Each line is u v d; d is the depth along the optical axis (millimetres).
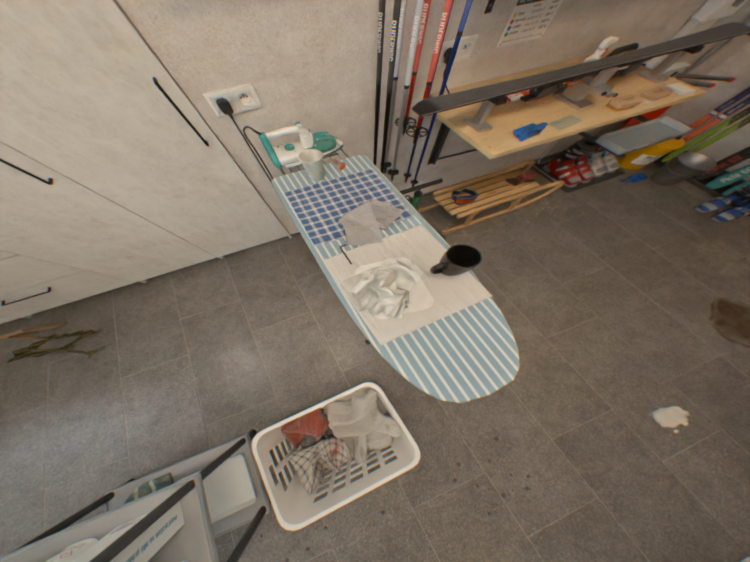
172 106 711
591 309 1416
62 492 1100
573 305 1430
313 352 1352
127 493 1018
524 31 898
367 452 1026
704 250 1573
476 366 557
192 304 1510
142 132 747
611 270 1528
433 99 809
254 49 669
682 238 1621
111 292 1568
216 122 813
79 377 1329
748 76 1542
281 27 646
